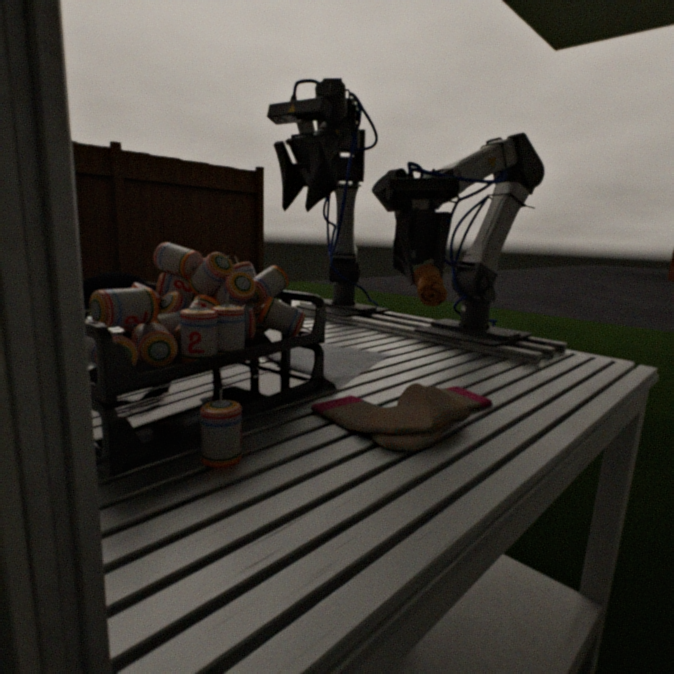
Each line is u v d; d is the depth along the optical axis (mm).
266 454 490
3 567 130
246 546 345
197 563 328
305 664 252
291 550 343
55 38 117
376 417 563
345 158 1181
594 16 3092
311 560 333
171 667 247
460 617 938
